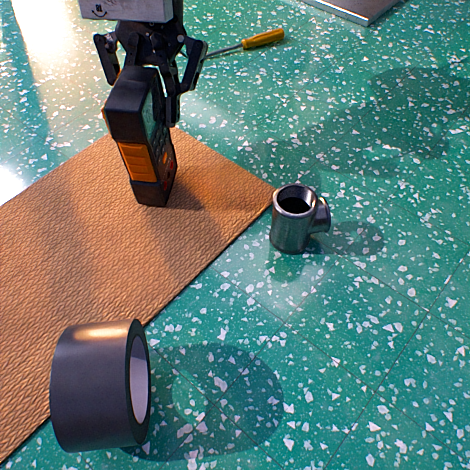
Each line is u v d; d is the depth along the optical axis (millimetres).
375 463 390
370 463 390
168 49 476
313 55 757
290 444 400
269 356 448
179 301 485
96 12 412
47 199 568
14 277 501
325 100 685
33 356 447
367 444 399
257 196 567
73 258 515
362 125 651
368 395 424
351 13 808
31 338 458
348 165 603
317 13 837
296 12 840
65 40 792
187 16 836
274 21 822
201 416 415
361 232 537
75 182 585
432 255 517
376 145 626
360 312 475
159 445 401
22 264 511
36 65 748
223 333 463
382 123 653
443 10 839
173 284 493
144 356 419
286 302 483
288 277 502
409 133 640
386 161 607
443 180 585
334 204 563
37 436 406
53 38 796
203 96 694
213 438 404
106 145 626
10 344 454
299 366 442
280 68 736
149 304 479
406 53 757
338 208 560
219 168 597
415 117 660
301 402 421
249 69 735
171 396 426
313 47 771
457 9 840
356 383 431
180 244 525
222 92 700
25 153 624
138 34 470
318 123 654
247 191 572
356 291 490
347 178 589
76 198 569
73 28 815
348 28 805
